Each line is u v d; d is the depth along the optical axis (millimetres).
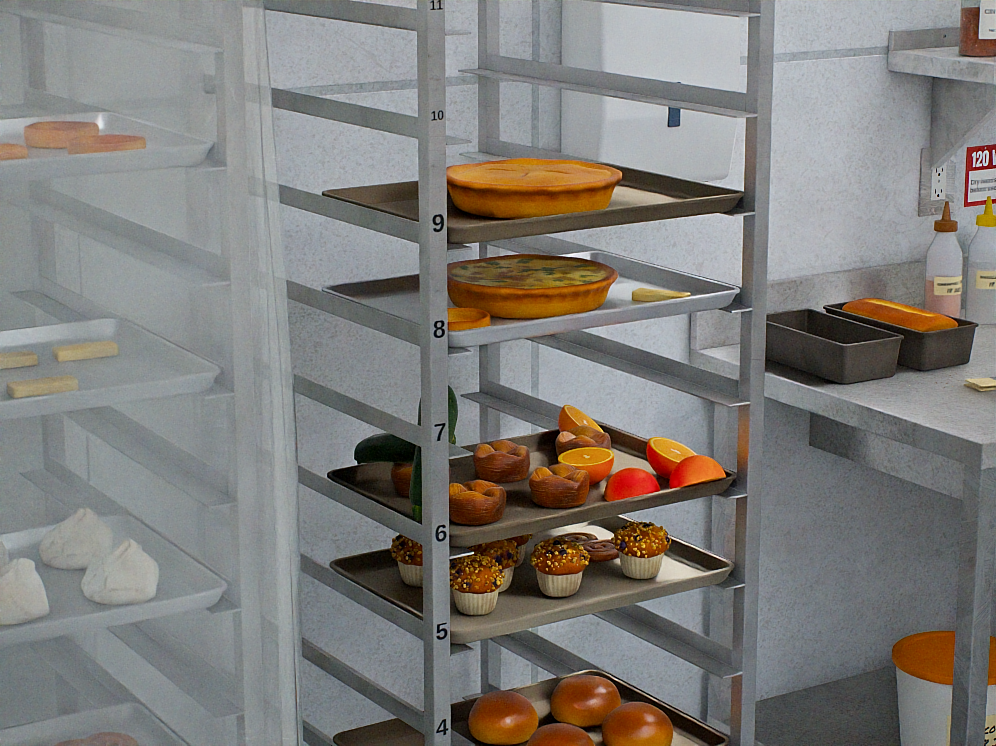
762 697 3993
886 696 3957
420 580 2936
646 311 2793
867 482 4022
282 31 3213
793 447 3908
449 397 2821
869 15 3797
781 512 3925
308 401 3364
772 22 2798
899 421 3301
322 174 3296
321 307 2872
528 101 3463
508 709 3056
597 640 3761
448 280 2827
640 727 3010
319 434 3386
